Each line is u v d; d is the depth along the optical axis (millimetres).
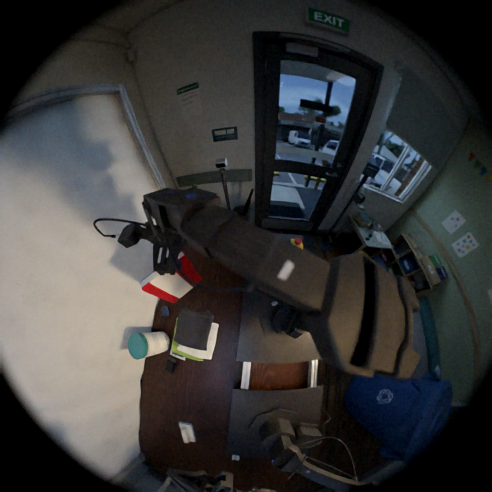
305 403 169
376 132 381
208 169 1026
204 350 332
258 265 76
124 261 302
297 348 320
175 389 223
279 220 1576
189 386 243
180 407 169
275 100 458
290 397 197
